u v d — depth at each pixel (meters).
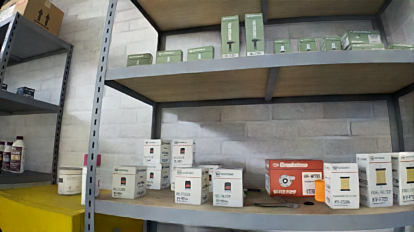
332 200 0.534
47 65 1.378
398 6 0.828
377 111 0.893
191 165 0.832
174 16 1.058
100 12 1.351
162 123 1.108
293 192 0.705
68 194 0.876
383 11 0.881
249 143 0.992
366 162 0.539
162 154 0.882
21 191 0.841
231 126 1.025
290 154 0.946
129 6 1.302
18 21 0.930
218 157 1.013
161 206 0.572
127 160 1.111
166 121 1.101
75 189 0.900
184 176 0.624
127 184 0.658
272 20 1.067
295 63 0.560
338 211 0.500
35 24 1.046
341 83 0.782
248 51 0.662
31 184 1.233
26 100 1.017
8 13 1.064
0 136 1.391
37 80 1.381
